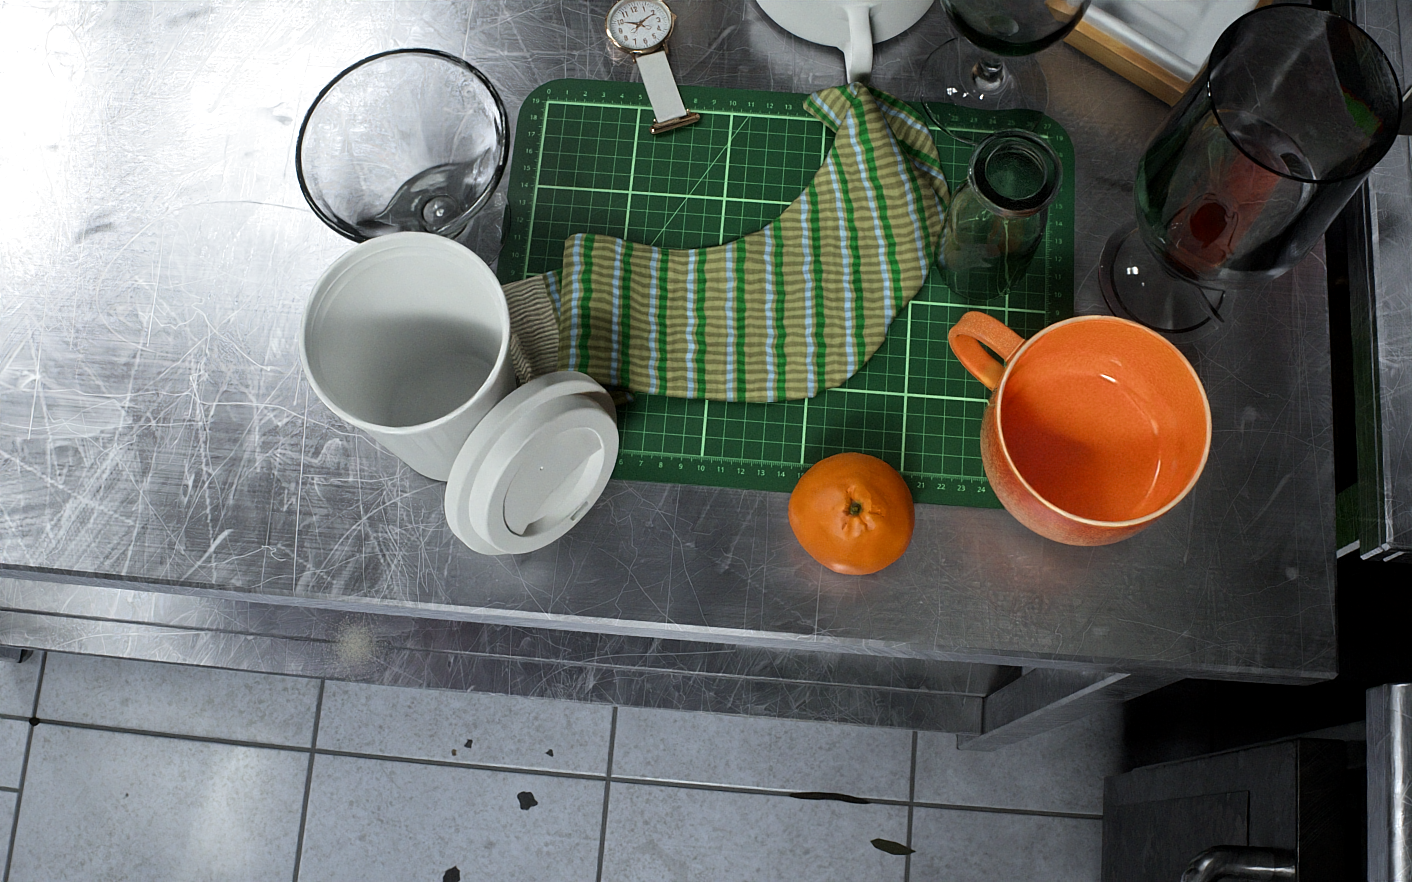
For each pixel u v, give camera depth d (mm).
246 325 747
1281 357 731
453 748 1582
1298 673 688
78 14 801
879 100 765
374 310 659
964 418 722
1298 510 709
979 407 723
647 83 774
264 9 798
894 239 732
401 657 1410
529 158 766
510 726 1587
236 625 1421
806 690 1393
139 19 799
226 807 1568
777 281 738
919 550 708
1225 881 1001
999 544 707
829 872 1538
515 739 1583
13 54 795
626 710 1589
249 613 1424
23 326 750
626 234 753
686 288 738
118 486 725
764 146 765
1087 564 704
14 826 1567
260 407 734
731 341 730
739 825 1553
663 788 1566
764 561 708
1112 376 709
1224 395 726
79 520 720
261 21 796
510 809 1563
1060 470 699
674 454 720
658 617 701
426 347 716
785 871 1539
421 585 708
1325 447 717
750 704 1391
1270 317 737
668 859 1545
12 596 1433
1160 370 680
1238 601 697
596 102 774
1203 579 700
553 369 728
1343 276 1480
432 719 1591
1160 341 658
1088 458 700
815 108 750
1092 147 764
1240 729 1568
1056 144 762
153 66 790
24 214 767
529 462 642
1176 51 754
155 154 775
